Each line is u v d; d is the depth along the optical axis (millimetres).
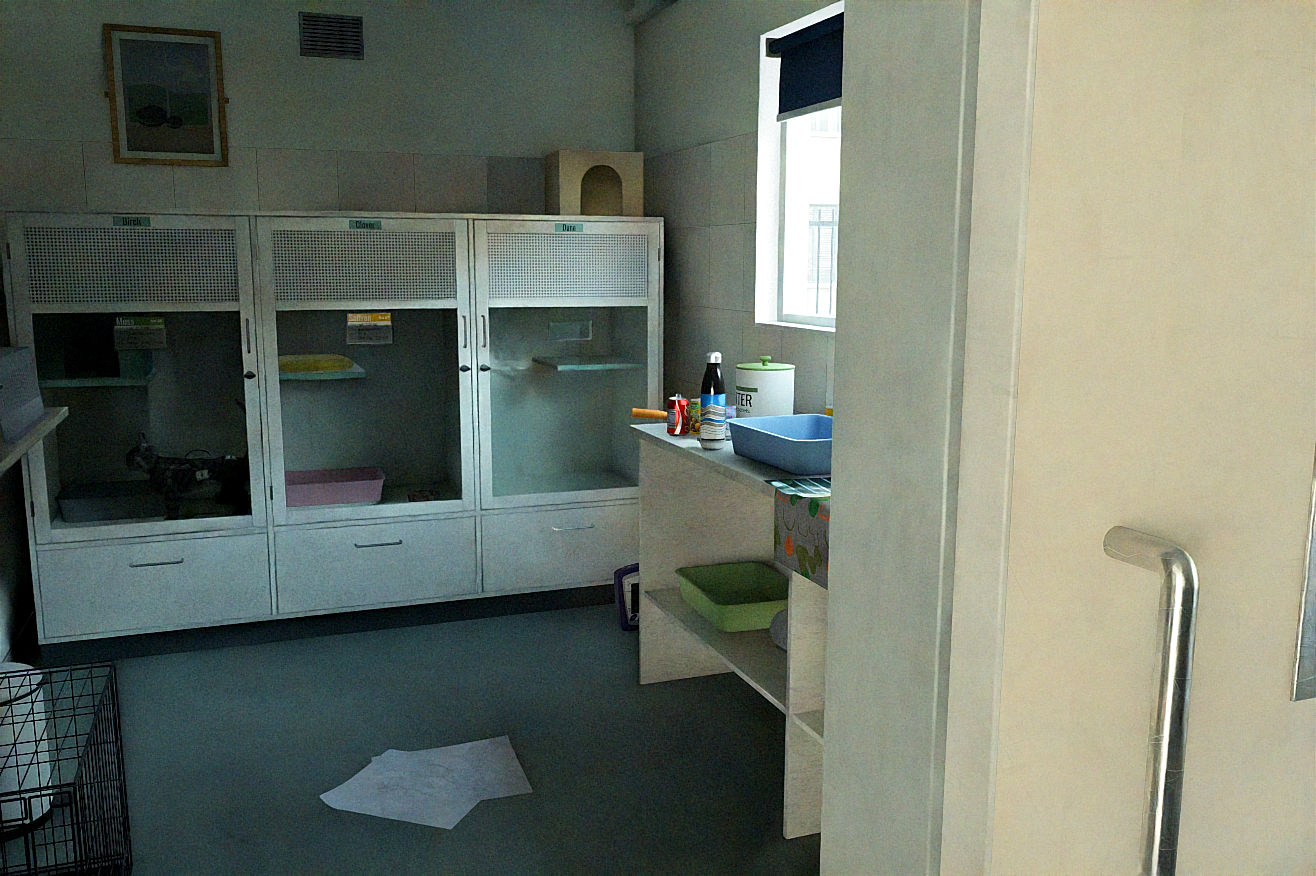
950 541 617
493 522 4145
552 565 4256
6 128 3921
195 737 3176
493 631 4093
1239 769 654
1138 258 568
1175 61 557
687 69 4157
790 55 3511
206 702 3428
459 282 3962
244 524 3824
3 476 3747
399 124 4396
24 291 3478
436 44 4400
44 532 3604
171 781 2907
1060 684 594
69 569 3647
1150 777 567
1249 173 586
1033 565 574
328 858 2535
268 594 3890
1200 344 592
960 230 588
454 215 3919
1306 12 583
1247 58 574
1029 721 590
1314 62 591
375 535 3993
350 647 3919
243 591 3858
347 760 3033
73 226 3499
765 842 2611
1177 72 559
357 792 2847
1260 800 665
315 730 3226
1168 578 548
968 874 609
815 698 2591
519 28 4506
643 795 2839
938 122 596
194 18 4080
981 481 578
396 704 3416
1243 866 669
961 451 593
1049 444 566
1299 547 644
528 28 4519
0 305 3856
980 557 583
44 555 3614
